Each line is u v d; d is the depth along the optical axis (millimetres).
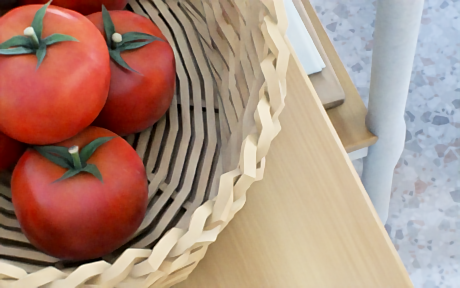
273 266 677
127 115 682
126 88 675
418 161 1870
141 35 684
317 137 718
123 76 675
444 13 2007
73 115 631
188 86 738
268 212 694
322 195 699
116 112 679
